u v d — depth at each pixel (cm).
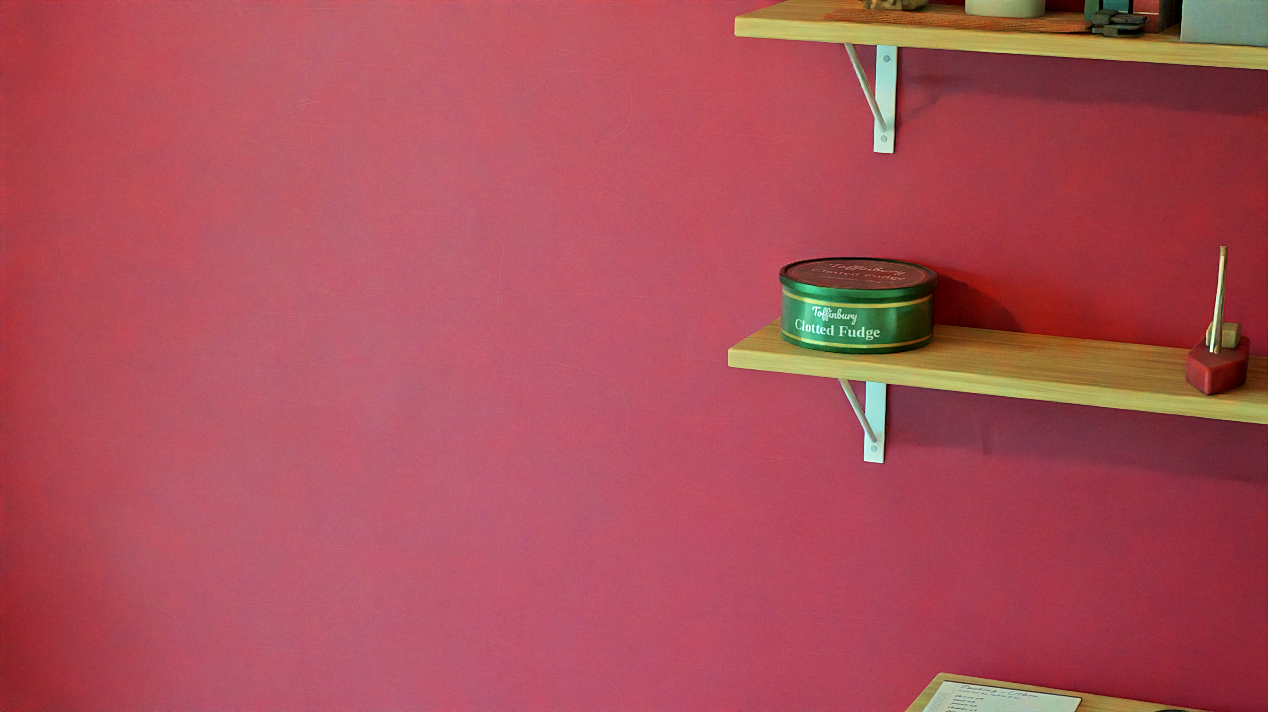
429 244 328.5
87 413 351.2
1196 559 302.3
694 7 310.2
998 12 287.5
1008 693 305.5
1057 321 302.4
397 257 330.4
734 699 326.3
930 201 304.9
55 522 356.5
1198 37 271.2
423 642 340.2
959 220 304.1
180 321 343.4
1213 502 300.3
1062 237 300.3
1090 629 308.4
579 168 319.4
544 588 332.5
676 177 315.3
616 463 325.5
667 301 318.9
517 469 330.5
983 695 304.8
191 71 335.4
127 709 358.5
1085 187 298.2
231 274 339.3
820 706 322.4
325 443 339.4
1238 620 302.0
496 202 324.2
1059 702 303.1
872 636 318.2
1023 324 303.9
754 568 321.9
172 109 337.5
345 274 333.5
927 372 287.8
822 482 316.5
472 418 331.3
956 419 309.0
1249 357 294.1
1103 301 300.1
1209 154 292.6
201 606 351.0
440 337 330.6
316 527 342.4
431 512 336.0
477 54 321.1
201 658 352.7
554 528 330.3
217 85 334.5
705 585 324.6
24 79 344.3
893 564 315.4
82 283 347.5
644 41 313.2
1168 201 295.3
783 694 323.9
